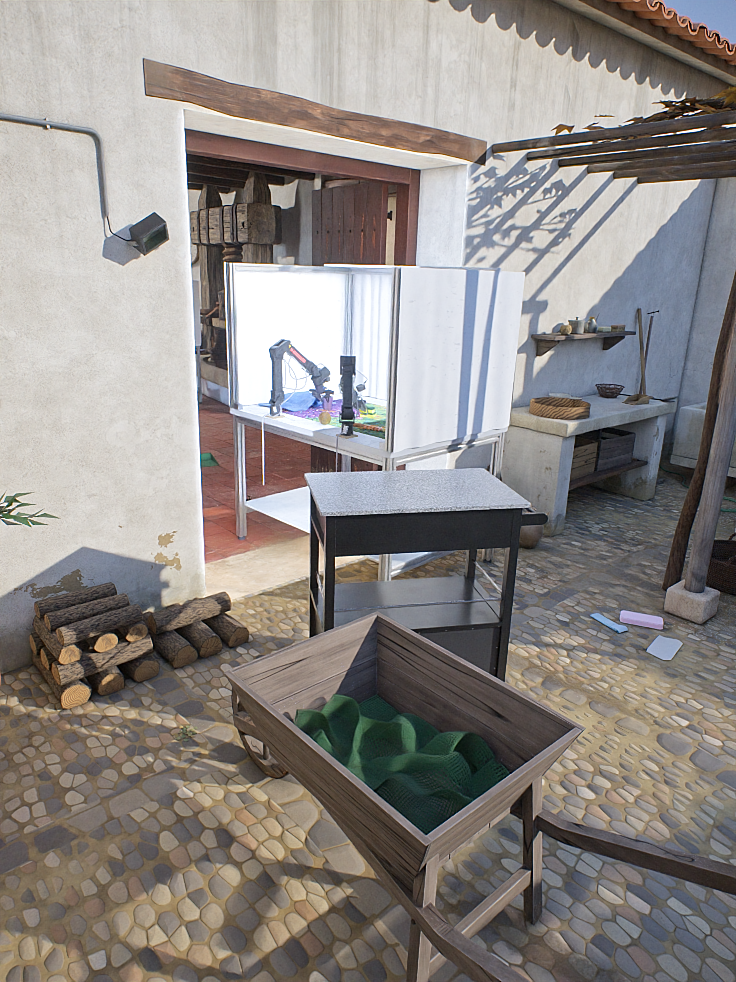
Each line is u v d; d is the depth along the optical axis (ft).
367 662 7.169
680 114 11.544
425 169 13.935
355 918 6.160
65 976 5.609
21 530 9.312
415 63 11.765
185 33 9.165
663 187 18.033
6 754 8.057
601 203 16.379
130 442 10.022
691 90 17.763
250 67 9.859
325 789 5.585
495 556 14.165
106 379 9.569
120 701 9.076
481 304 11.516
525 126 13.975
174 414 10.370
